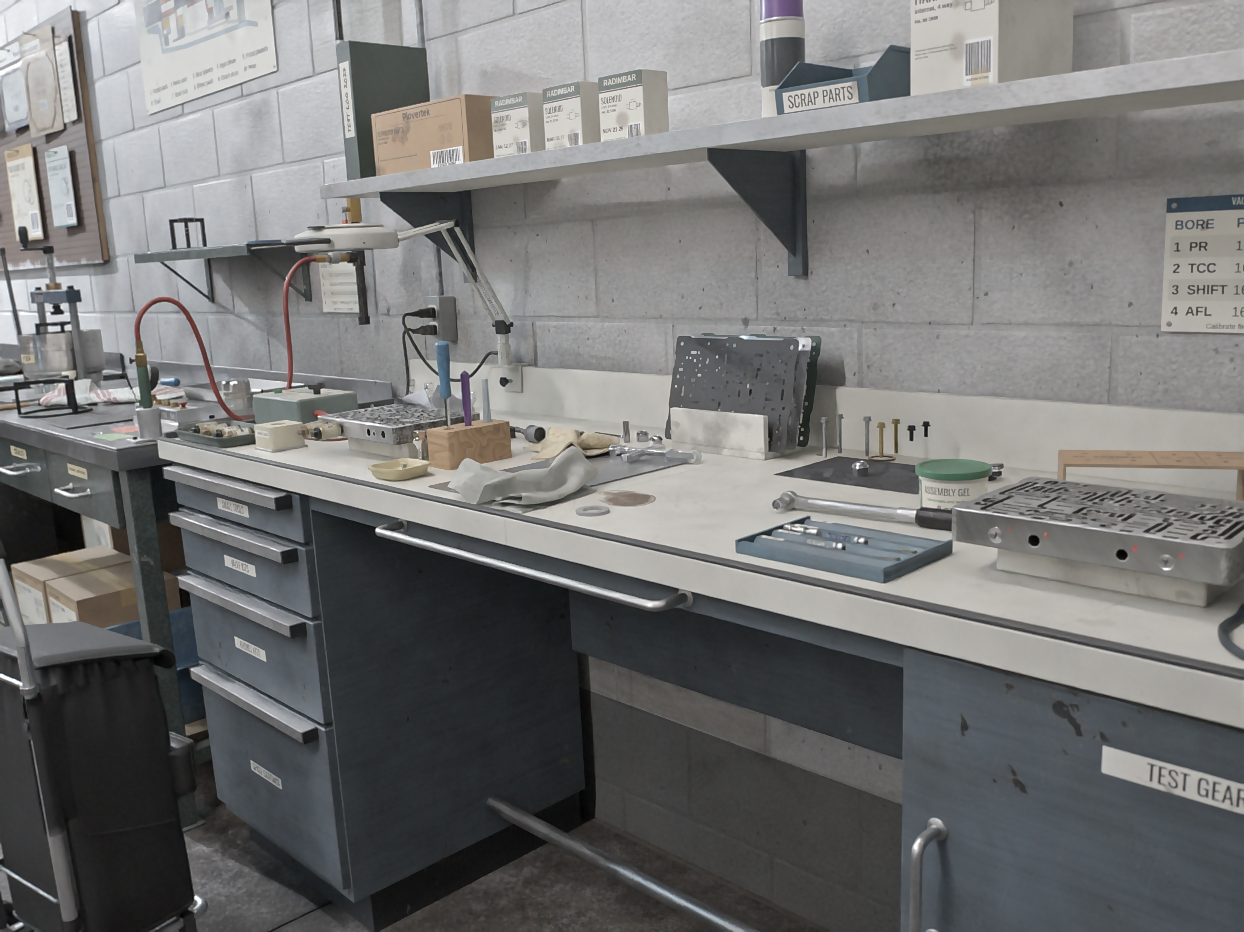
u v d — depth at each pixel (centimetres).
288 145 292.3
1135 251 142.4
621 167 191.7
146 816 177.4
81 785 168.2
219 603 210.3
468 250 217.3
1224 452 130.4
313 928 209.7
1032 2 130.6
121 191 379.7
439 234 236.6
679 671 211.4
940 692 100.9
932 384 167.3
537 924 208.0
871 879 192.5
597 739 241.4
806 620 113.2
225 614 216.7
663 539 128.1
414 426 183.0
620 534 131.3
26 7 417.5
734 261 190.7
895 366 171.4
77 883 170.0
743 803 212.2
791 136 147.8
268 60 291.5
